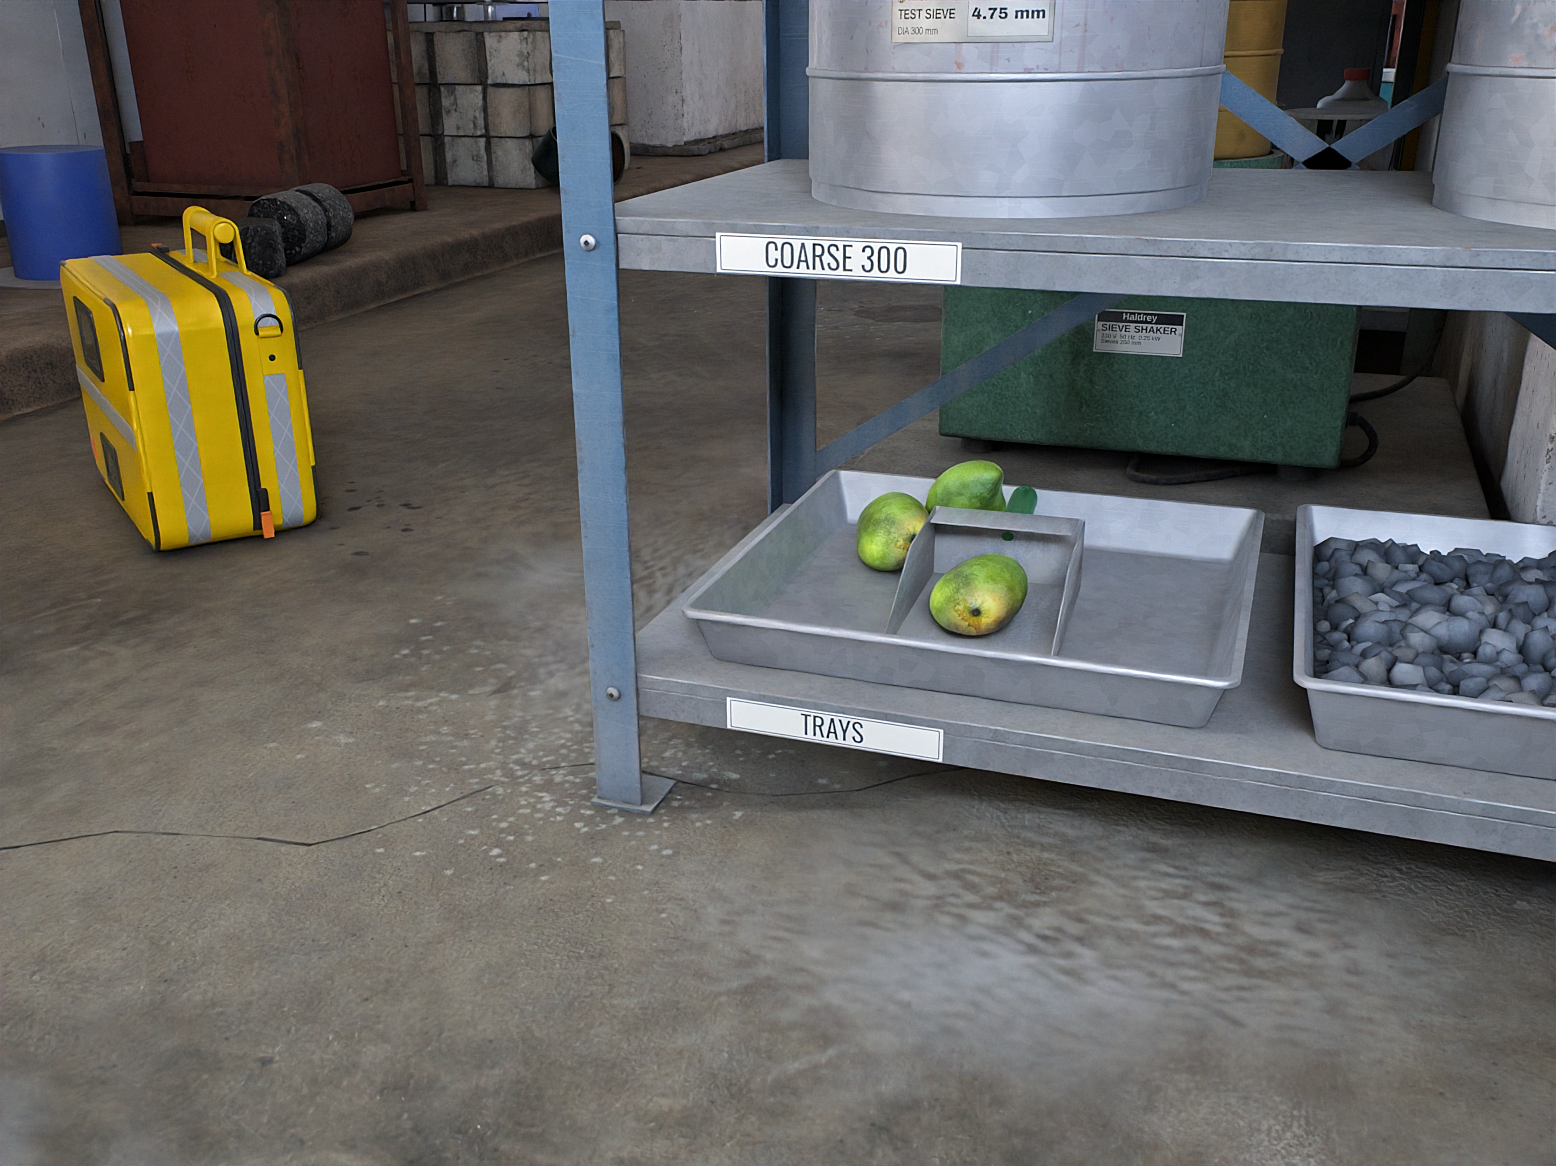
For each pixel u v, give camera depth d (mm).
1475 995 949
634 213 1024
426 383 2561
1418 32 3441
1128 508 1378
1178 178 1009
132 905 1058
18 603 1607
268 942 1013
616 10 5417
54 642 1506
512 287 3468
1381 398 1839
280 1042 915
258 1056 903
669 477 2027
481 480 2021
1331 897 1054
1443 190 991
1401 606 1131
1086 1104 856
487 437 2228
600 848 1122
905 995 951
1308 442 1485
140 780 1231
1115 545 1383
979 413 1592
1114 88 957
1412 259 849
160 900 1063
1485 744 966
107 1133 843
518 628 1529
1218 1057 894
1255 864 1095
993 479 1266
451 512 1891
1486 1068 885
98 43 3578
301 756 1268
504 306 3240
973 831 1141
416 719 1332
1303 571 1165
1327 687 970
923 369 2632
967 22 943
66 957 1001
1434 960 984
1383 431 1696
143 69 3627
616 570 1104
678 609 1259
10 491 1989
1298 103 3649
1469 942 1003
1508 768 971
